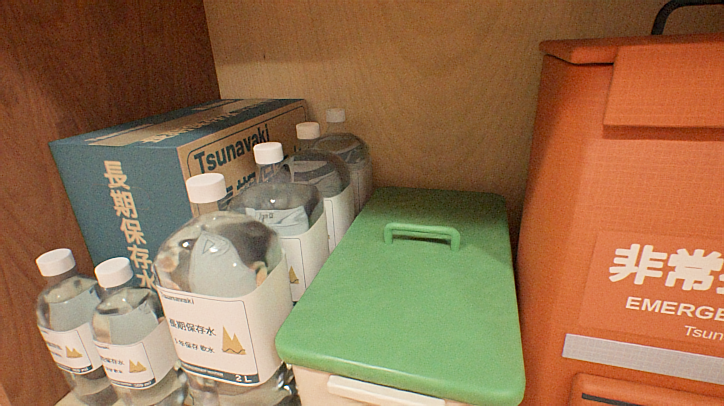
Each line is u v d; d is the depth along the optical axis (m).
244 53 0.706
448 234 0.438
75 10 0.478
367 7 0.611
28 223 0.445
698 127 0.262
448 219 0.521
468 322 0.334
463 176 0.671
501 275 0.396
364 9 0.613
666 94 0.259
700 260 0.302
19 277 0.440
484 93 0.608
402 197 0.599
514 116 0.608
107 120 0.530
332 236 0.533
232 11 0.681
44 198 0.459
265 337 0.351
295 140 0.647
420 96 0.640
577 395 0.364
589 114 0.290
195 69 0.685
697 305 0.316
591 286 0.337
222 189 0.333
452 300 0.363
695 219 0.292
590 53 0.270
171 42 0.628
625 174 0.295
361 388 0.304
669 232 0.301
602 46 0.268
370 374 0.297
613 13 0.520
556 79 0.329
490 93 0.606
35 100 0.442
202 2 0.689
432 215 0.535
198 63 0.691
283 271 0.376
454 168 0.670
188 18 0.659
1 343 0.428
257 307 0.334
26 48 0.430
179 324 0.351
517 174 0.642
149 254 0.467
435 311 0.350
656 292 0.322
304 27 0.654
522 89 0.590
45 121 0.454
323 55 0.663
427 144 0.668
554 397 0.396
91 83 0.504
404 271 0.412
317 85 0.687
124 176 0.429
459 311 0.348
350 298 0.374
